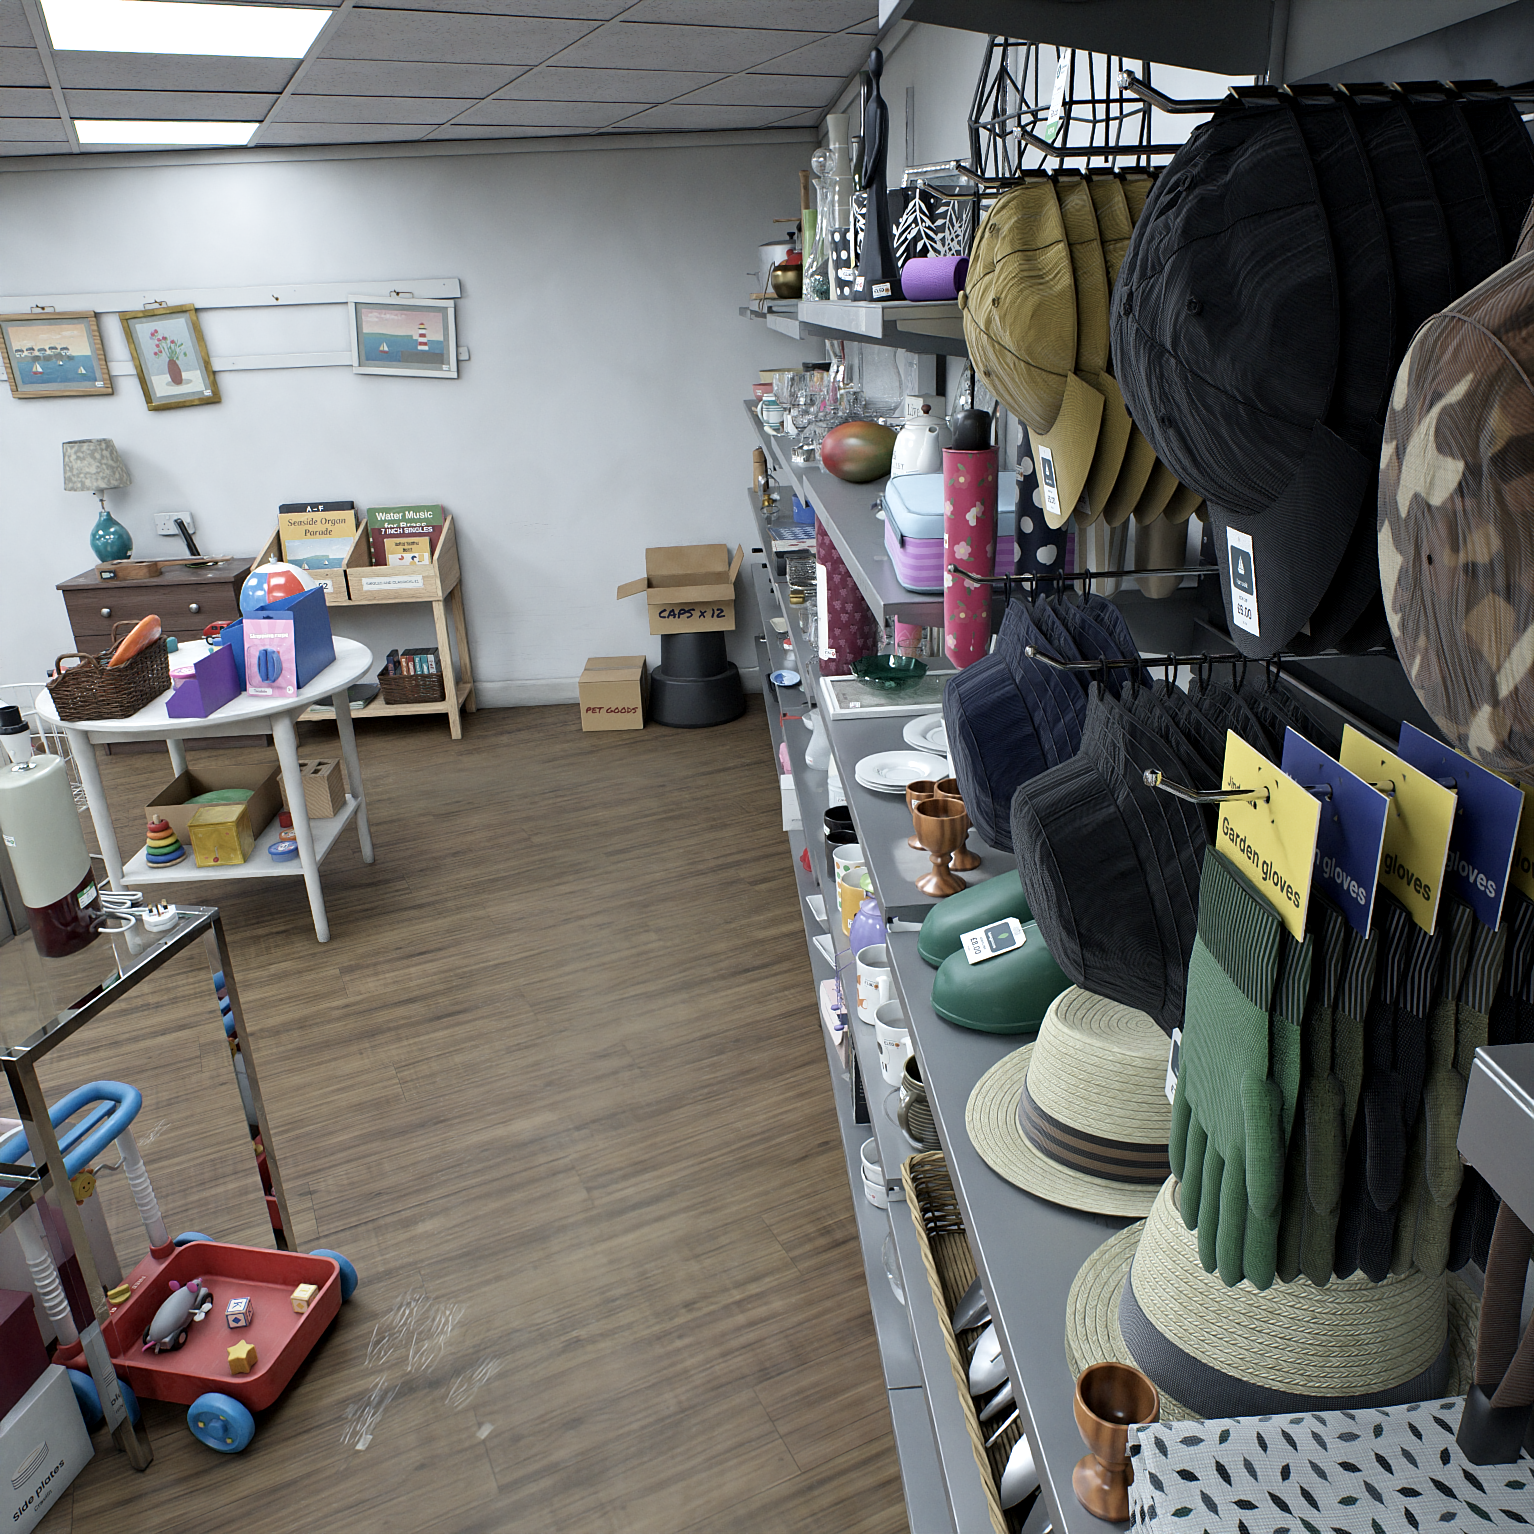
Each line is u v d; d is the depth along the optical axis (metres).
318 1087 2.923
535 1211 2.495
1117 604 1.294
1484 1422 0.570
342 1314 2.259
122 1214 2.535
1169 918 0.784
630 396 5.182
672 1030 3.091
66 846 1.920
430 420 5.168
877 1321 1.784
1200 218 0.560
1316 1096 0.605
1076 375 0.928
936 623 1.290
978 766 1.055
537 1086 2.893
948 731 1.115
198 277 4.916
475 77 3.509
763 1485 1.901
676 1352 2.147
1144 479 0.978
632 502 5.343
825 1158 2.612
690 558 5.367
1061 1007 1.043
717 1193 2.523
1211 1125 0.661
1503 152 0.557
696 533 5.409
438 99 3.846
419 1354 2.165
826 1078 2.877
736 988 3.266
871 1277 1.864
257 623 3.302
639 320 5.075
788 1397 2.051
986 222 0.956
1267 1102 0.601
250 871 3.503
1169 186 0.580
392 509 5.236
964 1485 1.182
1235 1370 0.746
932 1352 1.331
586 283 5.011
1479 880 0.584
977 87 1.420
